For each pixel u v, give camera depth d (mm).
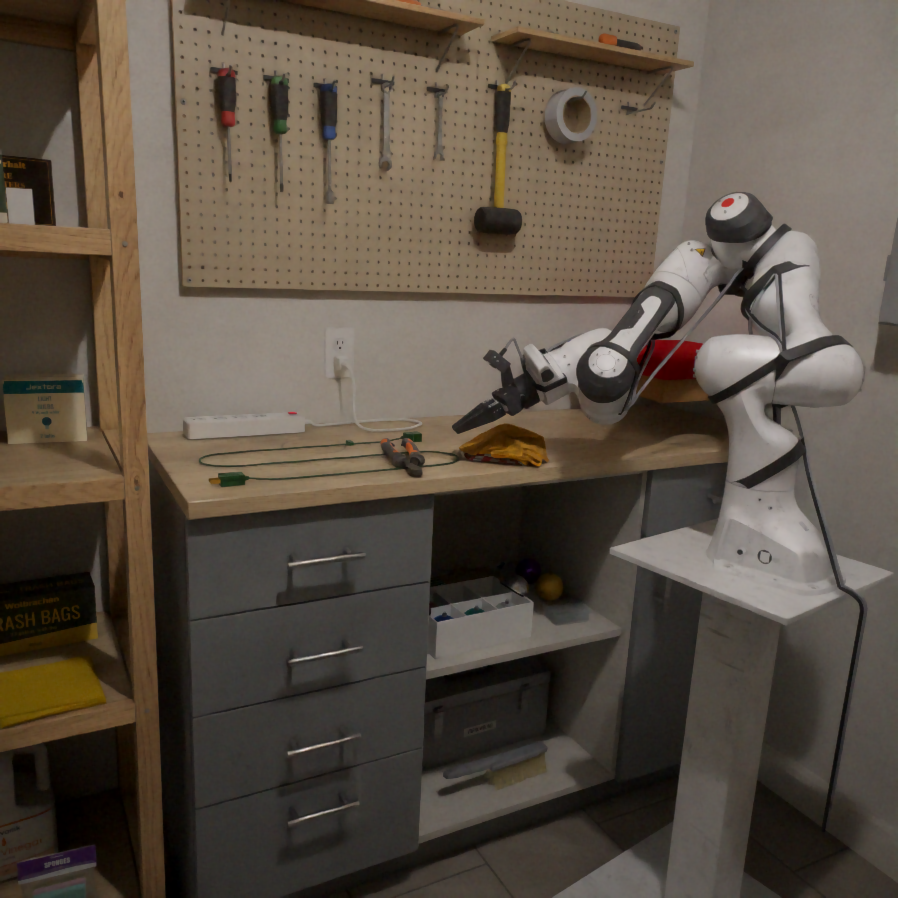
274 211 1667
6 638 1516
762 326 1338
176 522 1350
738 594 1265
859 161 1752
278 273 1701
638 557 1401
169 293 1633
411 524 1467
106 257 1306
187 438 1633
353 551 1424
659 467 1698
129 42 1500
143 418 1282
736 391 1312
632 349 1413
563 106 1846
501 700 1954
